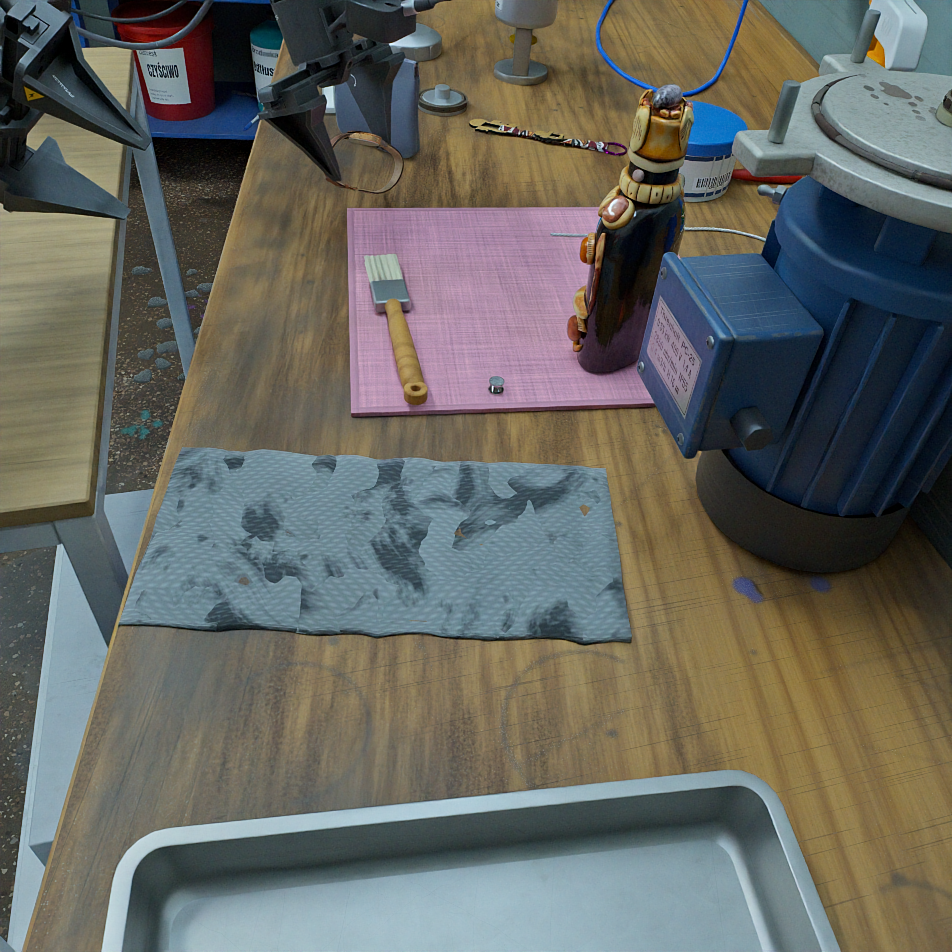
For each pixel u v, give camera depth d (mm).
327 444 613
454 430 632
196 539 539
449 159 957
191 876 388
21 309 668
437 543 549
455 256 799
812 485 491
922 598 542
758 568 553
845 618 528
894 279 404
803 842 426
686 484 605
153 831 412
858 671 500
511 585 530
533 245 822
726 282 459
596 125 1048
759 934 391
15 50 535
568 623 508
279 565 528
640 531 570
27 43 513
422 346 696
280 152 945
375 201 877
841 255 417
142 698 462
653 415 657
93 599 594
